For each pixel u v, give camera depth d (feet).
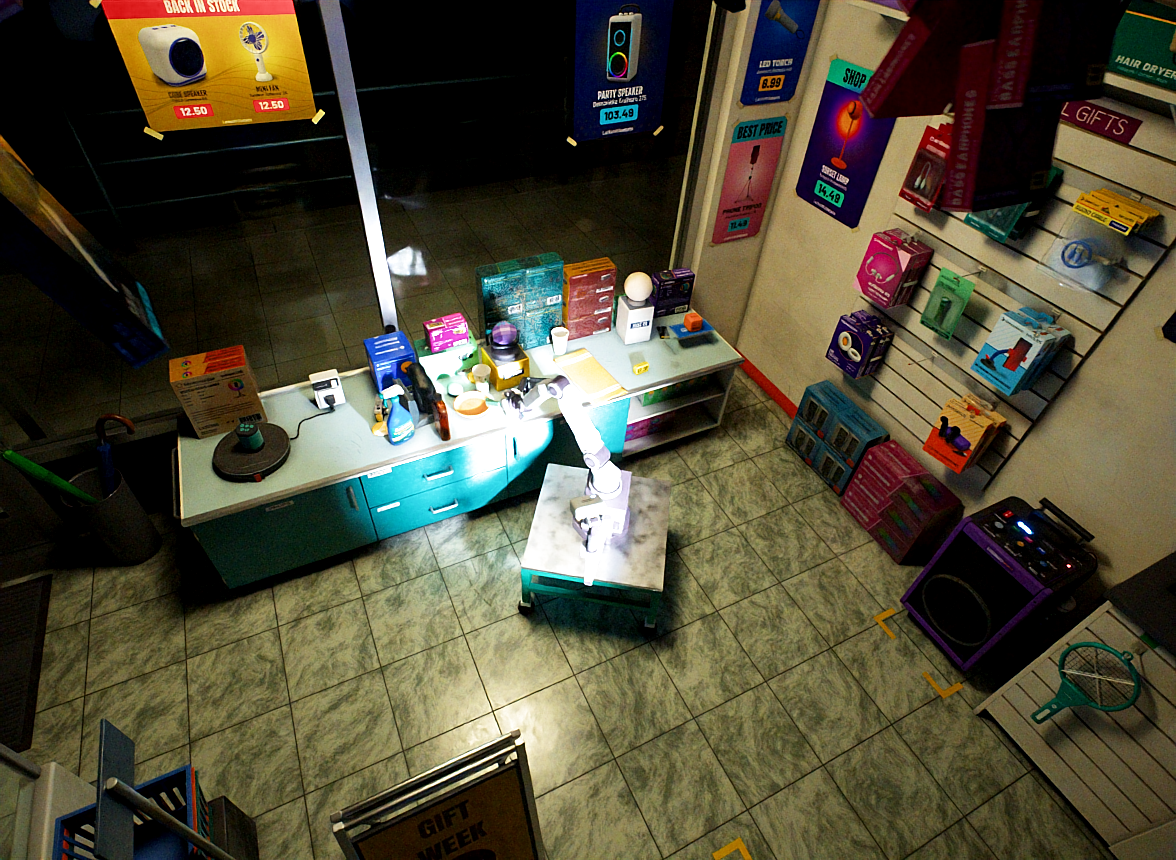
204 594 8.580
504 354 8.879
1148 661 5.844
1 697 7.479
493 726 7.522
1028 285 7.161
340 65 6.729
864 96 2.019
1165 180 5.814
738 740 7.530
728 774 7.254
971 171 1.742
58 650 7.934
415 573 8.973
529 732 7.491
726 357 9.952
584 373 9.486
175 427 8.654
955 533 7.509
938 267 8.154
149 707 7.492
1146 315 6.278
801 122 9.559
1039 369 7.106
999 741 7.655
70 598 8.447
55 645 7.979
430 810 4.949
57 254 1.138
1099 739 6.490
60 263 1.149
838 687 8.051
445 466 8.612
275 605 8.513
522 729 7.512
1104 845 6.906
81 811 5.163
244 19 6.221
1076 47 1.564
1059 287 6.873
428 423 8.566
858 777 7.291
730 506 10.112
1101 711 6.384
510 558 9.228
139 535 8.625
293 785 6.970
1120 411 6.719
